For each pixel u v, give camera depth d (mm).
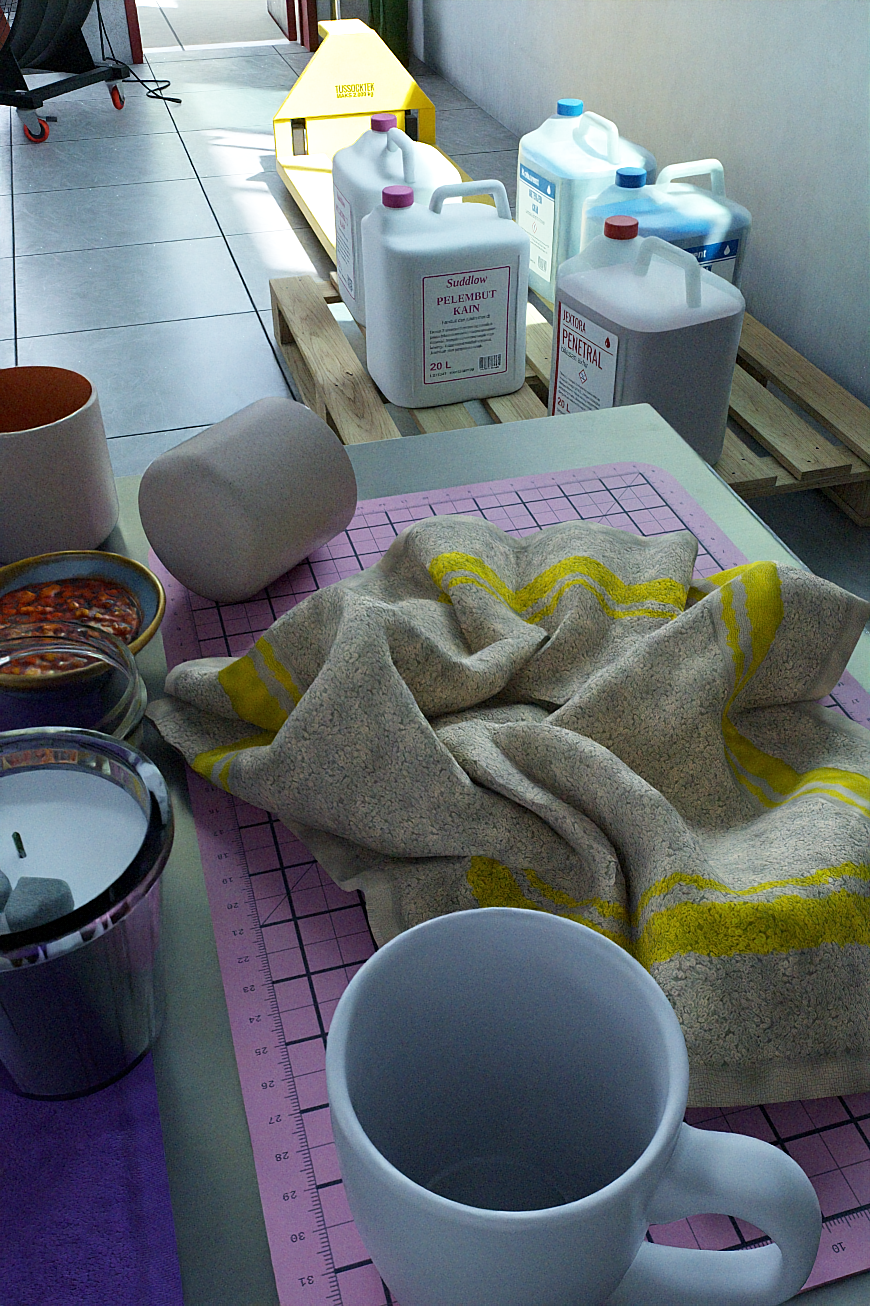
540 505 666
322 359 2508
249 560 553
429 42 5218
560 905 431
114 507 633
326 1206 352
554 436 737
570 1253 255
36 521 596
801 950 370
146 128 4504
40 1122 374
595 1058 322
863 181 2483
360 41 3752
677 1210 264
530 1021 329
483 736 447
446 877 432
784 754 498
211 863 458
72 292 3199
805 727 510
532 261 2764
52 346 2921
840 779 454
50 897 329
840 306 2637
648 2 3242
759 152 2843
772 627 498
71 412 641
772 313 2911
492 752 437
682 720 476
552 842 437
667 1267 300
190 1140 372
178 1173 363
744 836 441
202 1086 386
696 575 611
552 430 743
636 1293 300
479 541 589
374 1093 316
